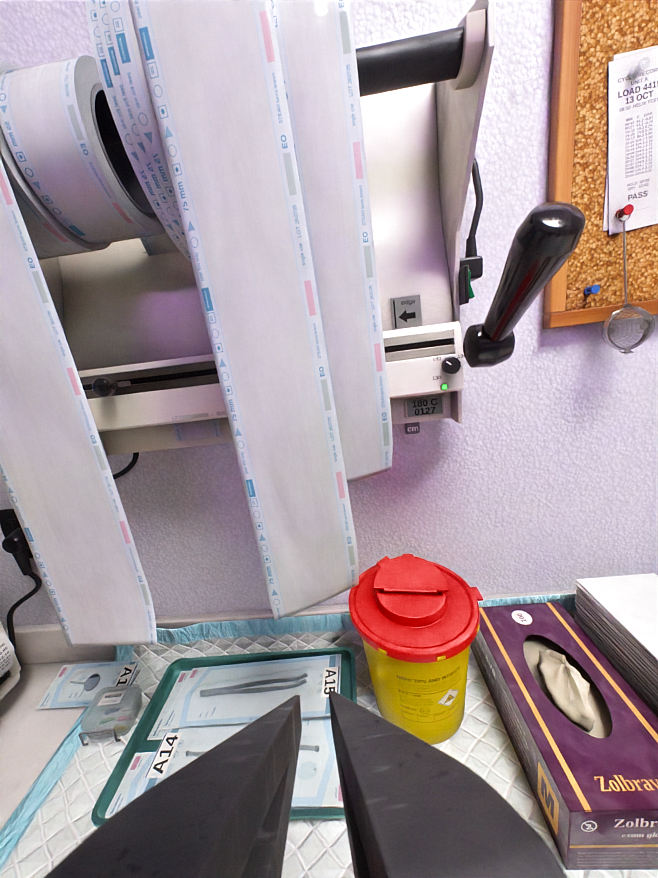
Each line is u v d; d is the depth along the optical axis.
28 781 0.404
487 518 0.474
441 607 0.368
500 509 0.469
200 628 0.528
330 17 0.183
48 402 0.264
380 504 0.477
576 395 0.425
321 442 0.229
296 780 0.358
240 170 0.188
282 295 0.204
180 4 0.173
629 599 0.407
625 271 0.362
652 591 0.414
